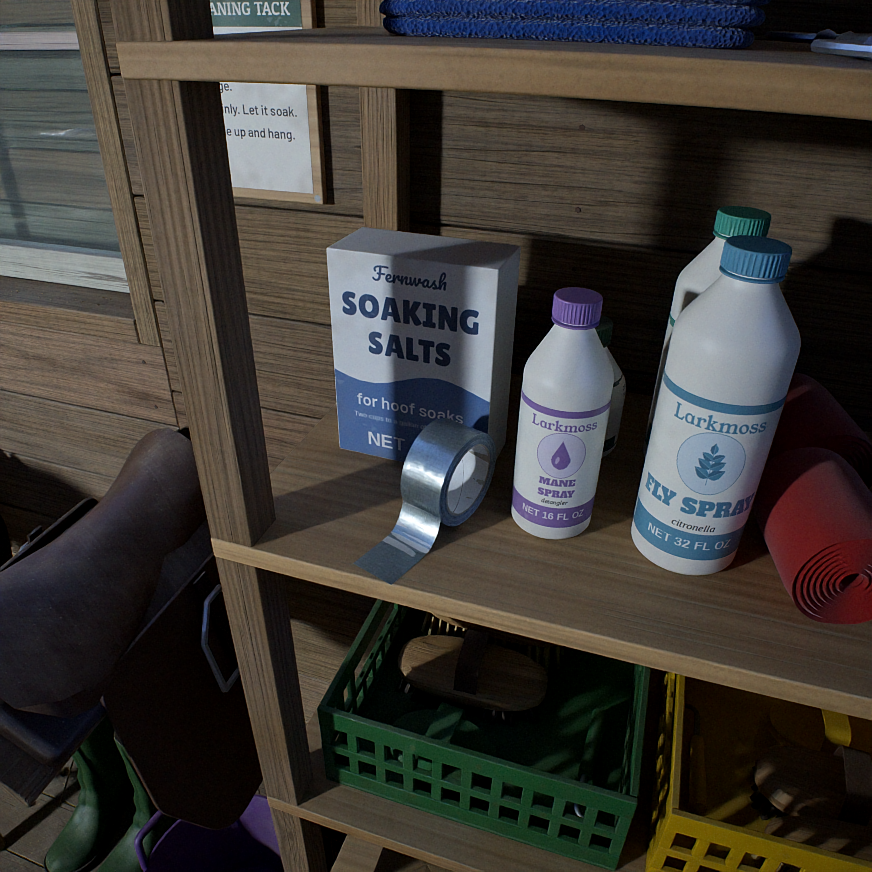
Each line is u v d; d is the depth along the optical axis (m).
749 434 0.468
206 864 1.465
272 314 0.905
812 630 0.494
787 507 0.514
